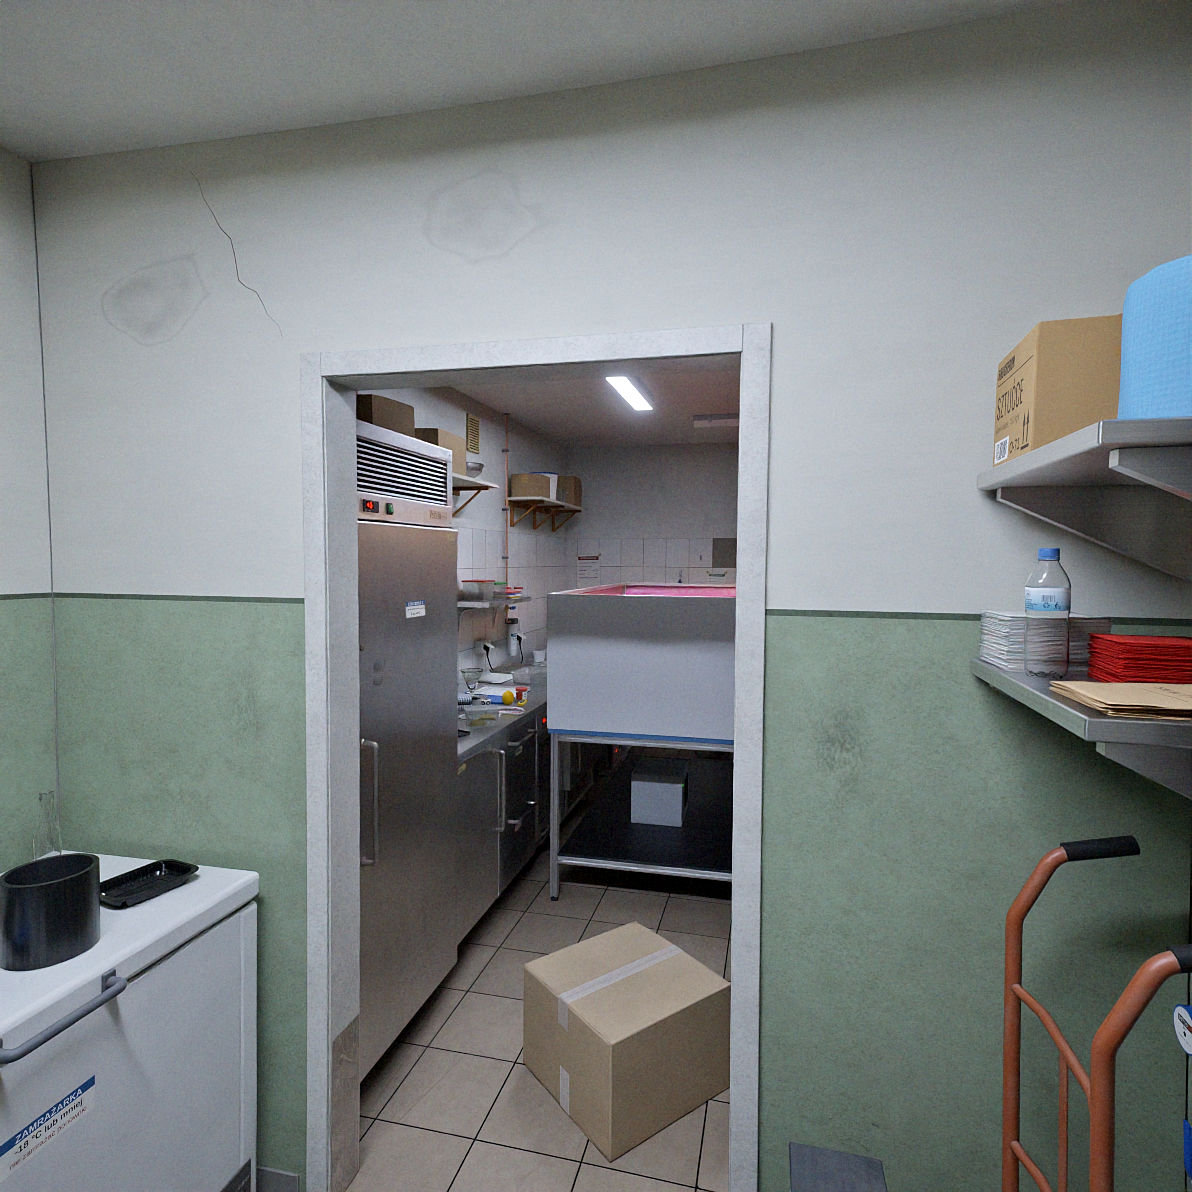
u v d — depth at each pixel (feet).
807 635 4.811
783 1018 4.979
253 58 4.780
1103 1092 3.136
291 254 5.590
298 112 5.326
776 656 4.866
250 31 4.544
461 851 9.099
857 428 4.673
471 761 9.329
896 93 4.528
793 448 4.773
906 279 4.562
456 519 13.901
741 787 4.931
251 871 5.764
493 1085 7.294
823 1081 4.936
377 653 6.864
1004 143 4.402
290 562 5.733
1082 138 4.307
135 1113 4.776
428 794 7.928
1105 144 4.282
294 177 5.550
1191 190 4.195
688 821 12.443
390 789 7.152
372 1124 6.819
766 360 4.752
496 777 10.169
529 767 11.508
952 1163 4.767
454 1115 6.915
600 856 10.957
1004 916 4.613
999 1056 4.664
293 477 5.688
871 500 4.674
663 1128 6.756
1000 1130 4.687
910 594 4.646
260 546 5.791
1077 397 3.593
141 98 5.226
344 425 5.826
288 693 5.798
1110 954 4.484
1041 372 3.631
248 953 5.703
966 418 4.519
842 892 4.842
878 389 4.631
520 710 11.311
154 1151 4.933
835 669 4.779
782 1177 5.036
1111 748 2.884
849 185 4.616
